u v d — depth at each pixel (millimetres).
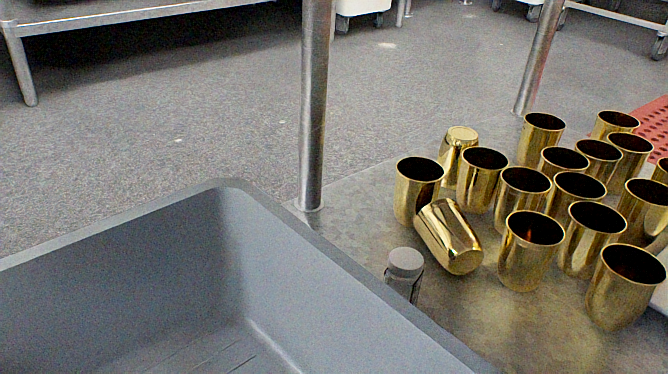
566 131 1205
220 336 659
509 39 2546
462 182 888
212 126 1630
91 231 543
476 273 787
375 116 1756
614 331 707
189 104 1750
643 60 2395
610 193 993
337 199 927
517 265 726
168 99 1772
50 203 1259
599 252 745
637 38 2679
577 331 704
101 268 558
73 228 1187
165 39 2265
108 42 2193
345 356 548
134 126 1601
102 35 2260
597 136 1048
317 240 552
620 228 757
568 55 2396
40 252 513
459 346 446
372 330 506
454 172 955
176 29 2385
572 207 781
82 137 1528
